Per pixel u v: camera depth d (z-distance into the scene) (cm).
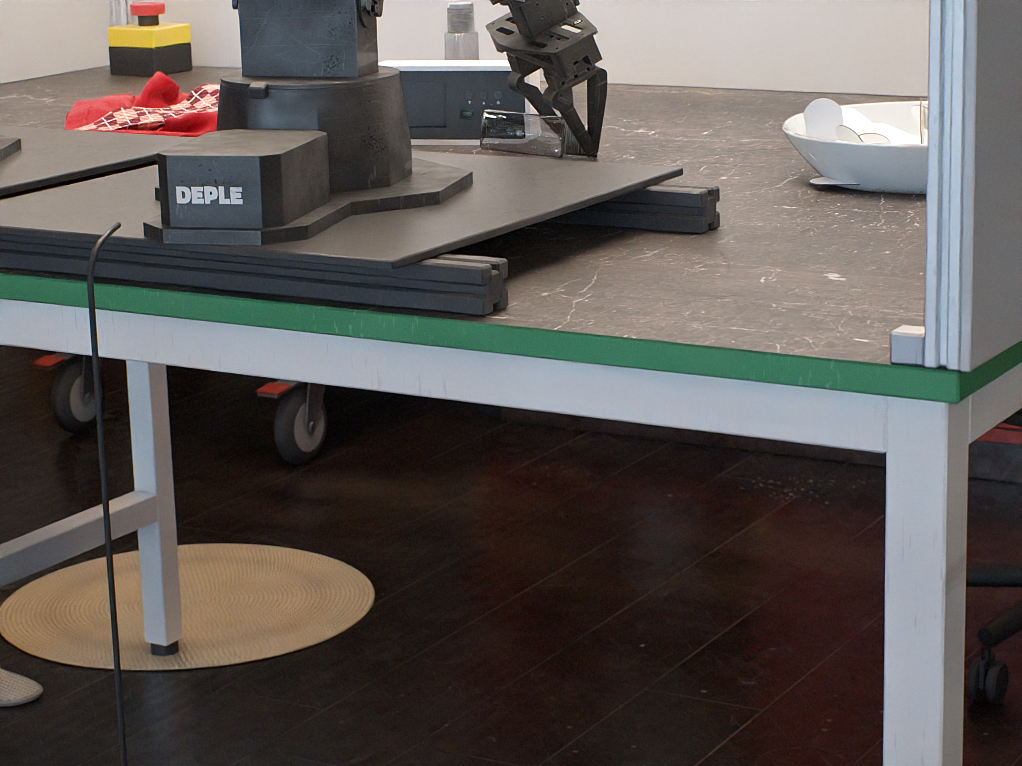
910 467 129.5
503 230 151.4
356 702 282.3
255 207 147.1
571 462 380.4
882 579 320.5
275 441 378.9
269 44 162.9
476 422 406.2
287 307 147.8
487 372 142.4
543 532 345.0
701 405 135.4
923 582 130.6
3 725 278.3
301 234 148.0
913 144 176.4
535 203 158.9
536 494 363.7
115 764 266.1
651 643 299.0
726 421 134.8
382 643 301.7
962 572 132.4
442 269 142.7
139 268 154.8
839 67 238.8
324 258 143.3
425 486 369.5
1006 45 125.3
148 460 291.7
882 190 180.7
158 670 294.5
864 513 349.6
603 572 326.6
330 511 358.0
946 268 125.3
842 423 131.0
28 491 372.9
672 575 324.6
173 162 147.8
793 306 142.5
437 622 308.8
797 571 324.8
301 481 374.1
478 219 153.6
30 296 158.7
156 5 271.7
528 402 141.4
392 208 157.8
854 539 337.8
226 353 152.4
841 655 293.1
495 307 143.5
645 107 233.1
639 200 167.9
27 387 439.4
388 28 265.4
